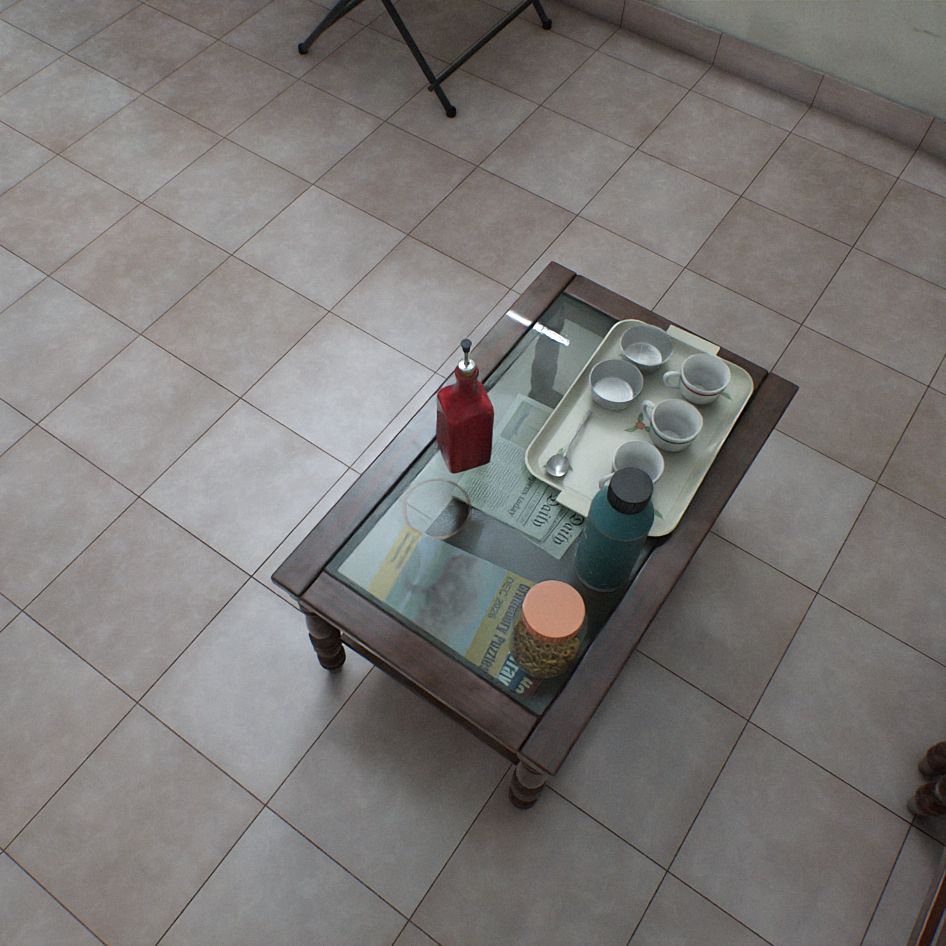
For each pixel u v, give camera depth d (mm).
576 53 2644
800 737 1625
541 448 1414
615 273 2199
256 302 2138
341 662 1621
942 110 2342
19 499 1856
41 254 2208
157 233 2249
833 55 2407
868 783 1585
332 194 2328
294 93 2535
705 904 1482
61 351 2055
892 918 1475
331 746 1607
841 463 1926
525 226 2278
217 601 1746
